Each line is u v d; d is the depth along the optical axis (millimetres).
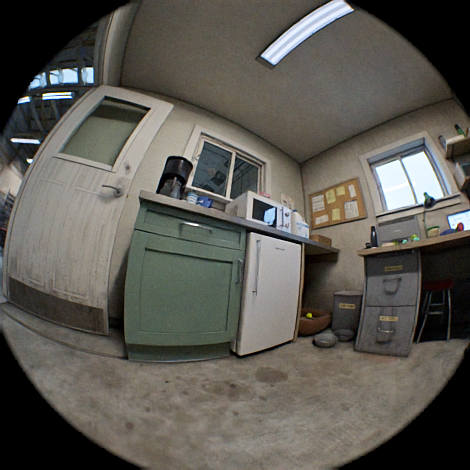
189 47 655
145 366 470
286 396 379
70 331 400
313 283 1770
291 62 791
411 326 393
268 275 923
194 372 537
